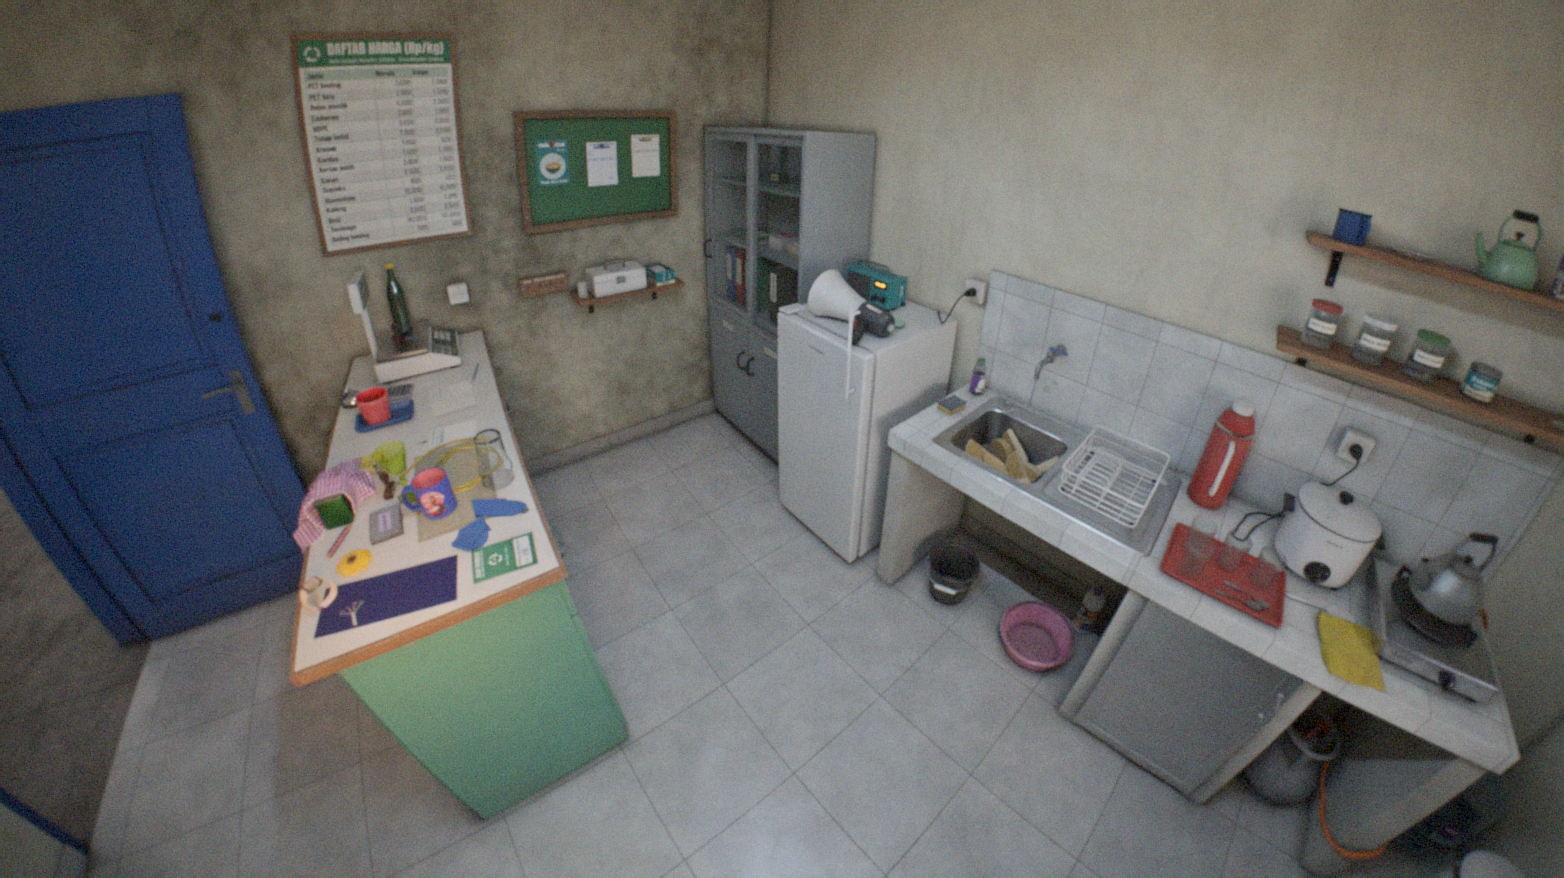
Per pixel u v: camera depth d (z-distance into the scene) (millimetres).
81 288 697
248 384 1136
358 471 986
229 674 915
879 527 2059
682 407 2912
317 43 1210
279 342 1341
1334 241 935
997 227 1846
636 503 2231
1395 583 844
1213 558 1095
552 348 2236
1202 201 1301
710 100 2495
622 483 2351
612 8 1985
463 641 783
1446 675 606
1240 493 1318
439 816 832
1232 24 1127
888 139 2153
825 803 1093
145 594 855
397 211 1585
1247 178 1195
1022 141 1699
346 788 796
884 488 1985
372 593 718
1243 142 1183
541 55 1836
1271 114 1112
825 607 1792
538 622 911
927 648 1632
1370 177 959
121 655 755
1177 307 1413
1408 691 642
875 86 2144
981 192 1867
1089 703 1246
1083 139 1535
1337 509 963
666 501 2274
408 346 1498
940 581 1779
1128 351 1545
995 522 2108
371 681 642
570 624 975
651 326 2621
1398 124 884
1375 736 837
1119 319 1551
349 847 667
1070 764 1191
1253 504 1290
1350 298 1042
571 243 2182
